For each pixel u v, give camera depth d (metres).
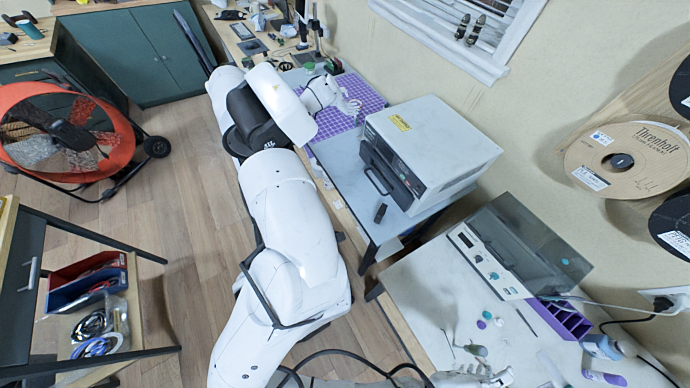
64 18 1.623
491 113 0.823
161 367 1.212
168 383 1.178
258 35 1.772
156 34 1.924
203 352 1.254
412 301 0.748
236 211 1.738
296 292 0.226
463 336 0.700
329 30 1.547
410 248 1.636
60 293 1.077
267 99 0.292
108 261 1.215
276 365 0.278
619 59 0.518
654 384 0.656
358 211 0.880
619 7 0.489
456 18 0.800
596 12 0.518
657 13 0.453
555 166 0.717
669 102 0.475
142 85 2.139
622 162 0.507
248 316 0.252
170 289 1.420
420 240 1.662
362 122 1.169
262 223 0.267
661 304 0.609
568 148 0.595
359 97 1.286
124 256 1.222
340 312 1.068
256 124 0.284
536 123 0.713
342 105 0.985
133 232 1.613
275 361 0.267
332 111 1.207
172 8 1.856
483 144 0.781
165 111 2.331
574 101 0.614
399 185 0.795
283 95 0.285
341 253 1.594
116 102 2.118
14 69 1.512
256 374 0.262
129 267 1.207
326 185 1.570
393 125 0.815
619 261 0.678
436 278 0.792
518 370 0.659
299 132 0.310
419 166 0.713
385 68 1.221
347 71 1.432
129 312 1.094
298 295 0.228
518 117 0.751
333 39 1.563
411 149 0.752
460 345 0.686
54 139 1.470
